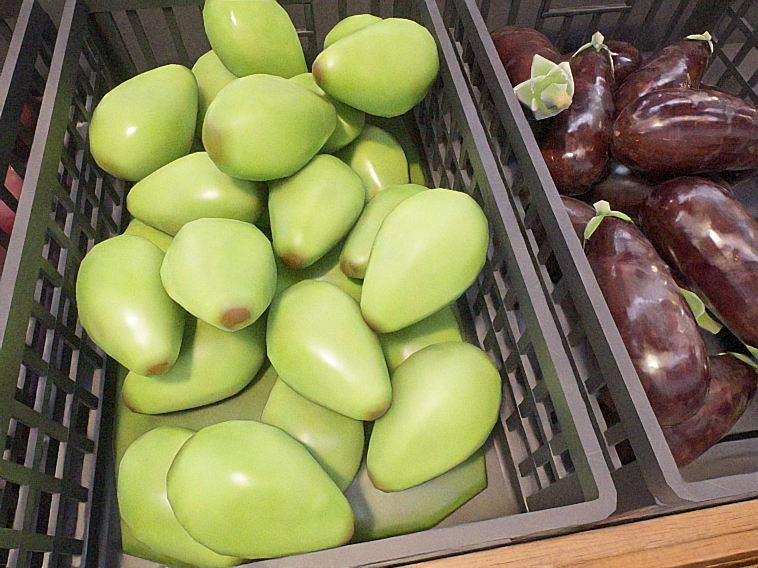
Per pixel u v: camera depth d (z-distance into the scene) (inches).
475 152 16.70
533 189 16.42
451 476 16.72
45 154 16.02
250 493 12.39
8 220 19.15
